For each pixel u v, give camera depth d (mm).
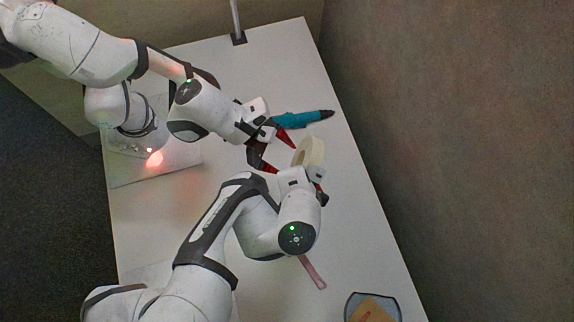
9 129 2213
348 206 1243
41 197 2057
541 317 823
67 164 2132
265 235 708
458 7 806
